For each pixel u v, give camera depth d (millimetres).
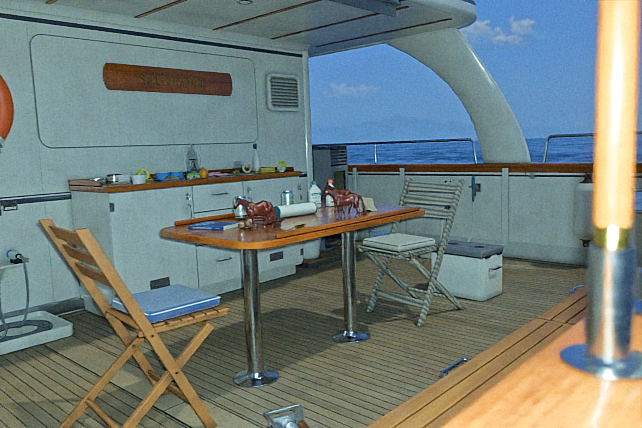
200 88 4509
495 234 5213
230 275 4176
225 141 4747
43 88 3628
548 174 4810
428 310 3605
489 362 1639
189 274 3903
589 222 4446
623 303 511
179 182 3786
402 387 2483
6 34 3454
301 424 1636
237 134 4839
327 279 4544
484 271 3743
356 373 2654
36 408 2410
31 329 3402
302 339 3150
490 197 5204
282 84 5161
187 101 4444
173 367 2049
